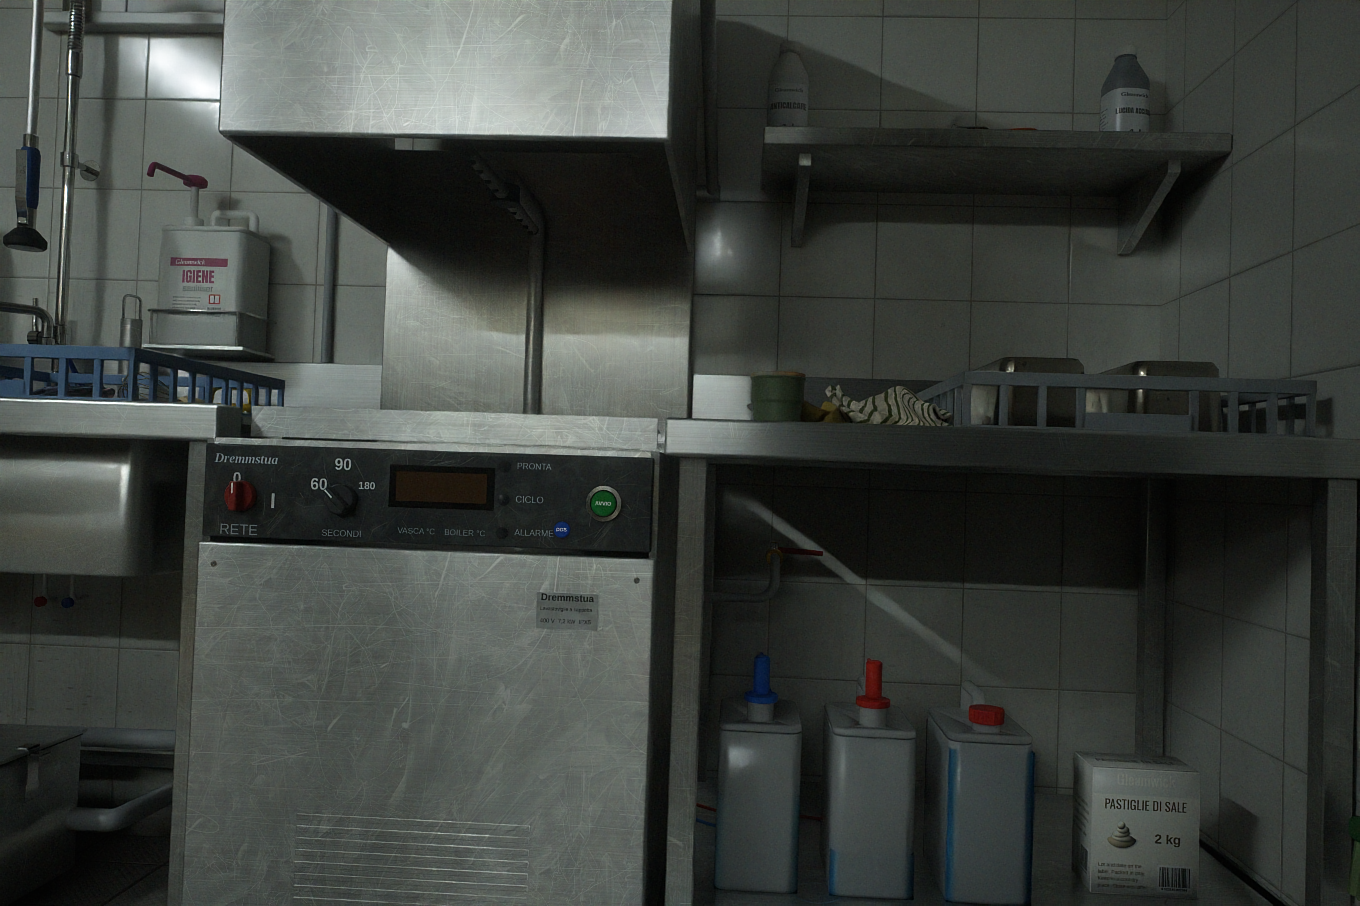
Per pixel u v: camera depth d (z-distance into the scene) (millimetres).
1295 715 1509
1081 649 2035
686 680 1397
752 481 2079
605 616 1331
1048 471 1922
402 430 1463
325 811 1342
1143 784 1502
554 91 1354
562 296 2019
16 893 1724
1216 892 1521
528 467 1337
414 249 2037
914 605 2055
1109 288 2052
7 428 1427
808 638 2064
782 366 2082
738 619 2072
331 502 1323
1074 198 2061
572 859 1324
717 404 2073
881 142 1795
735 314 2090
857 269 2080
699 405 2075
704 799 1879
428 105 1362
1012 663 2041
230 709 1353
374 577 1348
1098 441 1348
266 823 1346
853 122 2089
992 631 2045
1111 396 1606
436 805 1335
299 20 1375
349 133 1368
